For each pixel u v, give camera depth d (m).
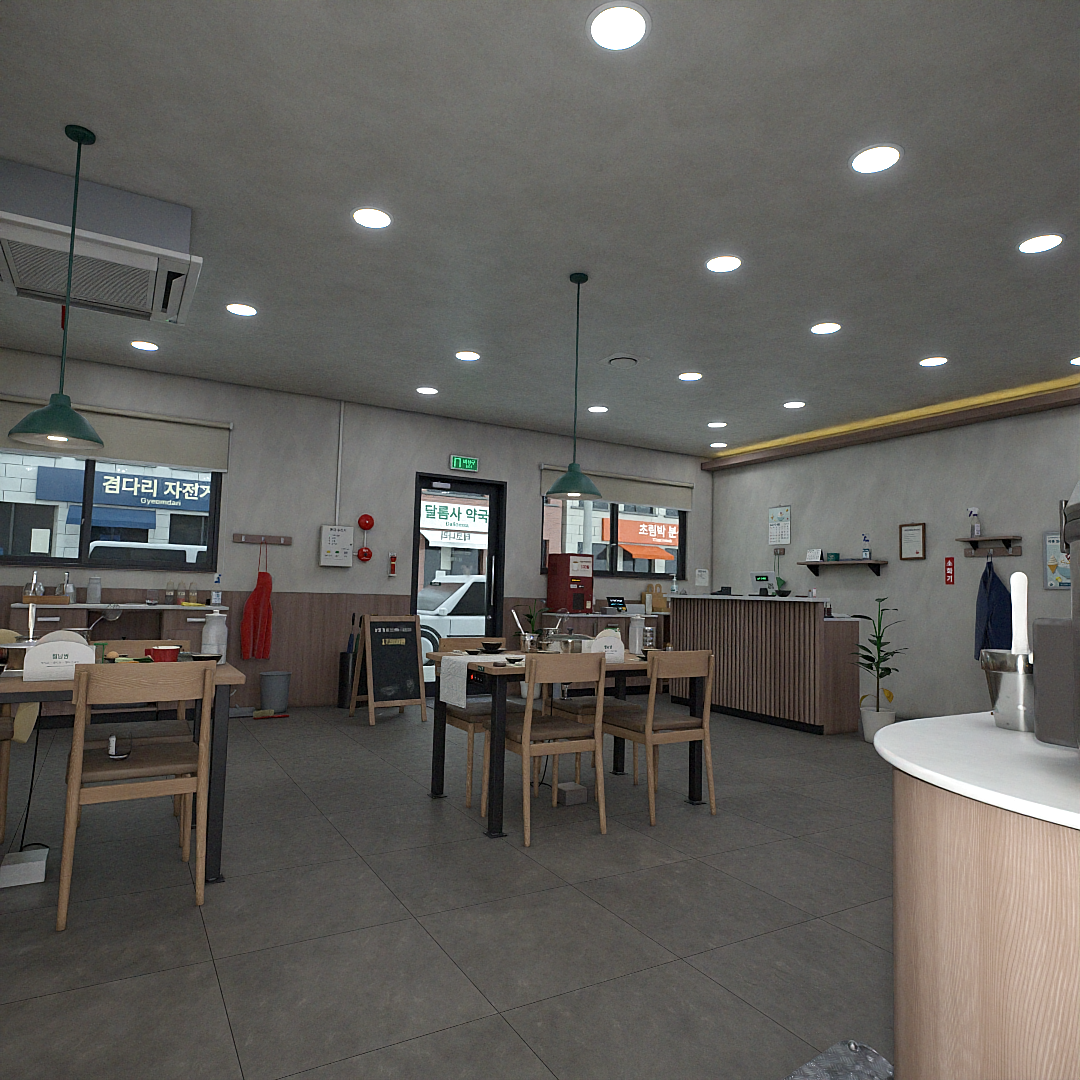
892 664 6.768
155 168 3.019
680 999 1.913
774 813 3.596
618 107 2.562
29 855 2.594
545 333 4.815
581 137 2.736
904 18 2.137
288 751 4.650
